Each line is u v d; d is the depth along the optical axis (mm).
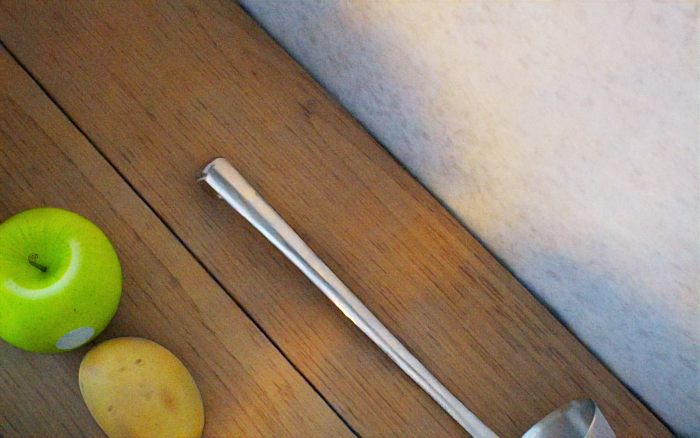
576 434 485
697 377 478
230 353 499
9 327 426
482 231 558
